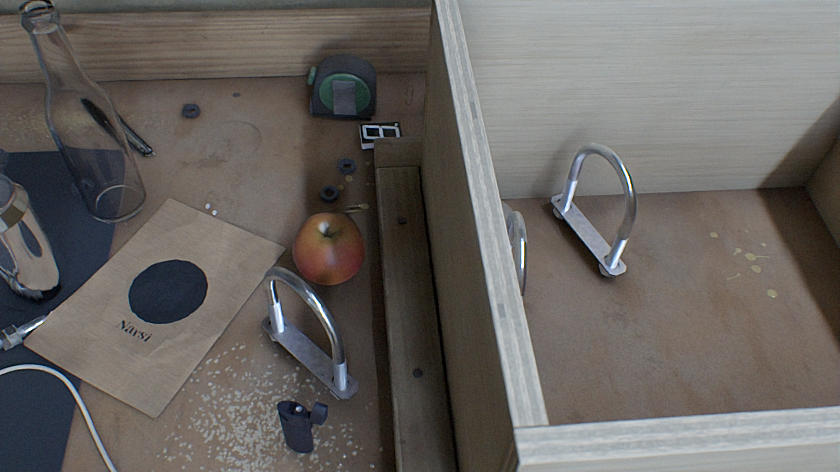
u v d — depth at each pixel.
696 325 0.687
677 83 0.673
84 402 0.616
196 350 0.648
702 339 0.677
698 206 0.784
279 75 0.894
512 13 0.598
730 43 0.642
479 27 0.606
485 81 0.651
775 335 0.683
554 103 0.679
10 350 0.641
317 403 0.525
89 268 0.700
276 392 0.628
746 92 0.689
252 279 0.700
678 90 0.680
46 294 0.658
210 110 0.854
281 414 0.551
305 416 0.541
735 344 0.675
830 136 0.747
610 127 0.710
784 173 0.787
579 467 0.349
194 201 0.763
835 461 0.375
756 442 0.350
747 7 0.614
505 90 0.662
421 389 0.593
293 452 0.595
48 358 0.632
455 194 0.511
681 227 0.764
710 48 0.644
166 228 0.736
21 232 0.601
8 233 0.590
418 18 0.847
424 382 0.597
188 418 0.610
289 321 0.674
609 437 0.349
